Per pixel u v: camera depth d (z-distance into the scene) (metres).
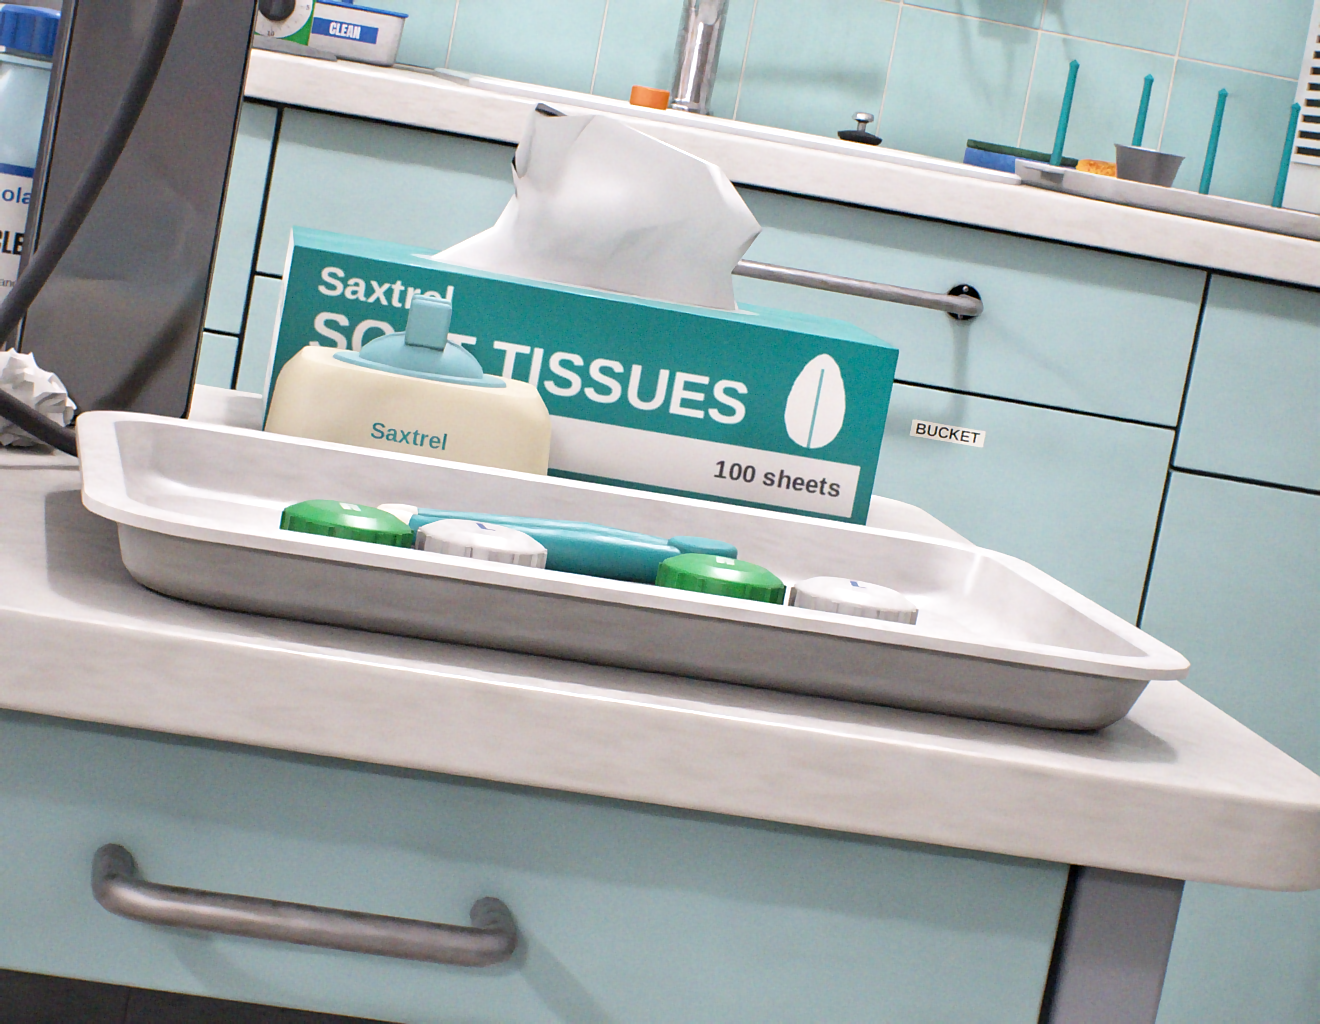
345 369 1.115
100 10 1.126
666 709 0.835
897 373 2.875
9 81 1.191
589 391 1.242
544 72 3.362
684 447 1.249
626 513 1.051
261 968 0.859
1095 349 2.897
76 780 0.845
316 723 0.821
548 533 0.987
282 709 0.820
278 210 2.779
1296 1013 3.015
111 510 0.840
